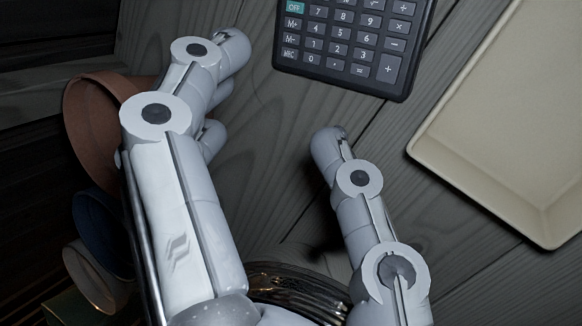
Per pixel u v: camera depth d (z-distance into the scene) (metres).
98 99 0.288
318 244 0.253
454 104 0.210
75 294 0.477
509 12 0.144
